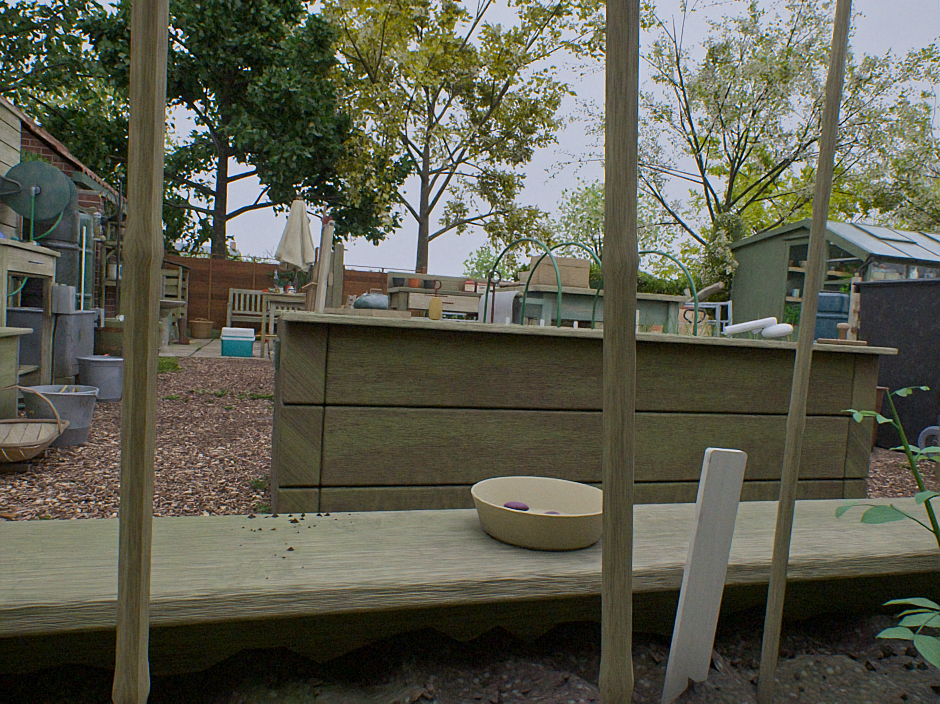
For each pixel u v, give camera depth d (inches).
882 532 22.48
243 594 14.94
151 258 9.58
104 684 15.97
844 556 19.99
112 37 435.26
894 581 23.92
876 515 16.89
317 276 225.61
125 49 428.57
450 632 19.08
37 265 135.32
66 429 109.50
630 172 9.34
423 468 66.86
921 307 150.61
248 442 123.77
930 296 148.58
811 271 16.46
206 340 440.79
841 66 16.00
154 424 10.24
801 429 16.72
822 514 24.33
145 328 9.78
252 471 102.22
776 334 76.37
